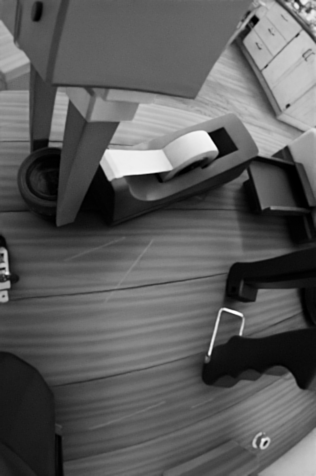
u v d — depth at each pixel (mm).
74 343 154
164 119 245
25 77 215
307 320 260
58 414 133
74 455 126
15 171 166
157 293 190
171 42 54
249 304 226
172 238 209
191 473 138
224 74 1988
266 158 233
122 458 138
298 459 177
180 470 144
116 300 175
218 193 247
